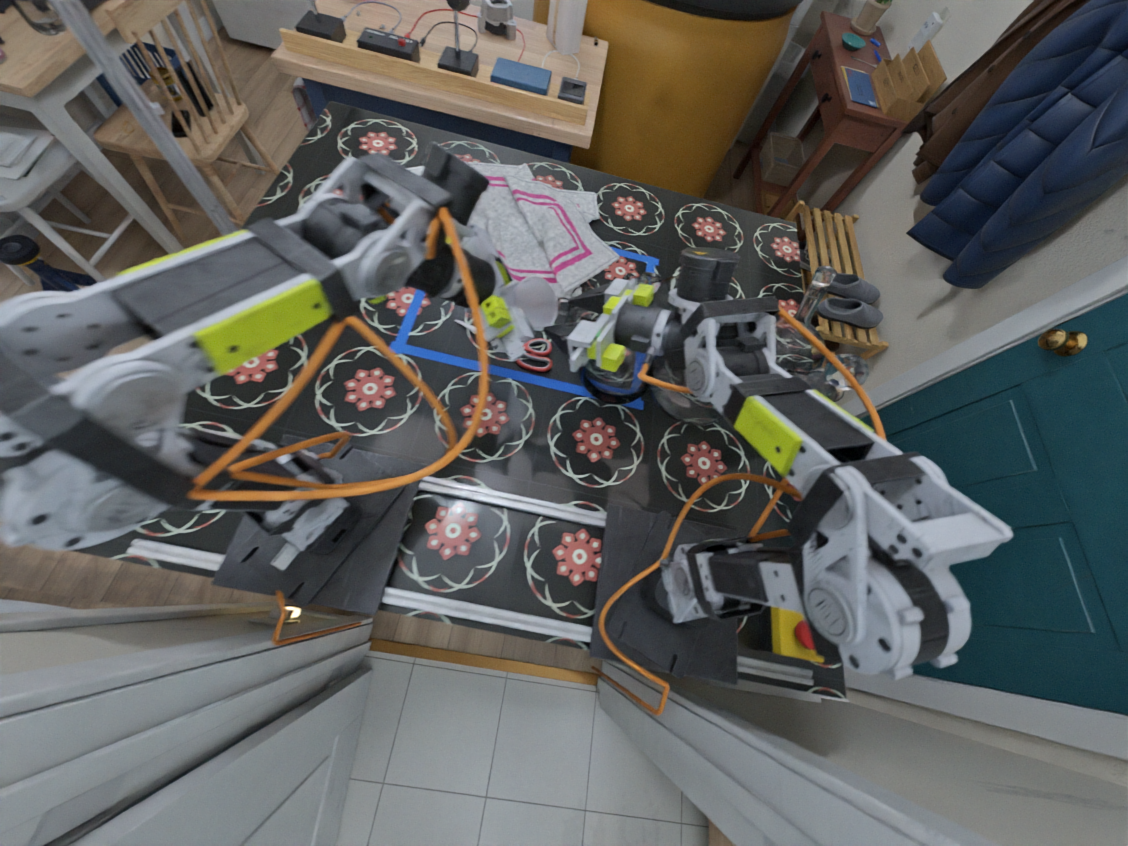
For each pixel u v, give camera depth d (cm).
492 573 64.4
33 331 22.5
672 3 122.3
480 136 118.8
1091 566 89.3
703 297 46.0
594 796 125.6
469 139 104.4
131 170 194.1
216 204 71.0
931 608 26.7
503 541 66.6
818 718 96.6
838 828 45.2
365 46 104.2
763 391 37.3
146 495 26.3
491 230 86.8
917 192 153.2
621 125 150.8
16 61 112.7
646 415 79.8
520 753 127.2
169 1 119.1
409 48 105.0
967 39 145.3
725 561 42.7
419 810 118.5
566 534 68.5
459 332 81.1
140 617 76.1
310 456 49.7
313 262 29.4
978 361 120.4
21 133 136.0
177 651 54.1
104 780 41.0
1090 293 97.3
